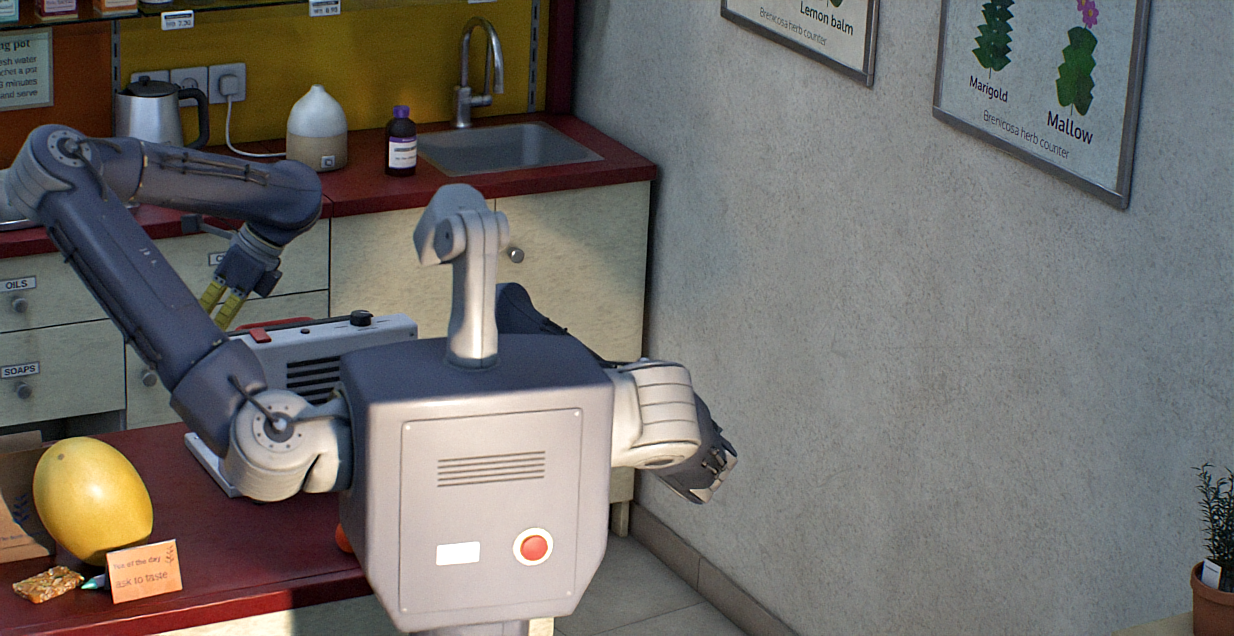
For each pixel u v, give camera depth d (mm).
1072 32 4009
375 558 2907
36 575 3352
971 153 4326
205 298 3229
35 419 4844
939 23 4358
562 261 5306
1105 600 4143
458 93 5481
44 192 2976
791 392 4979
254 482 2913
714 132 5117
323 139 5125
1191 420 3885
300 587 3370
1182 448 3914
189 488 3642
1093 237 4051
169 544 3330
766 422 5083
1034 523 4299
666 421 3035
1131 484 4043
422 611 2951
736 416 5190
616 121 5495
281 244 3236
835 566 4913
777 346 5004
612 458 3034
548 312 5333
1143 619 4056
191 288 4912
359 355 2963
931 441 4555
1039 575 4305
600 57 5522
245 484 2931
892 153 4547
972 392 4419
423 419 2862
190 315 2938
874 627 4811
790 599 5087
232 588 3352
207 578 3376
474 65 5529
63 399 4859
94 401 4893
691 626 5269
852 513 4832
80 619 3242
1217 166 3751
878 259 4635
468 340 2923
